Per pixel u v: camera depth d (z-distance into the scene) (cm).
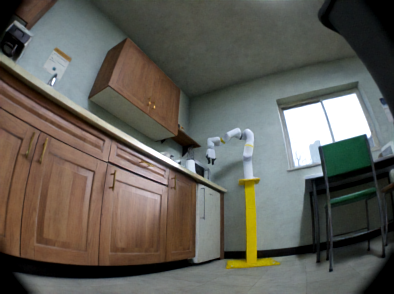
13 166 58.0
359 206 162.3
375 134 188.9
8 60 53.7
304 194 205.1
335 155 110.0
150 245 121.9
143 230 120.5
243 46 247.1
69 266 73.4
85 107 162.0
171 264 145.6
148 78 205.1
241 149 270.2
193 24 218.1
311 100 258.6
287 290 70.2
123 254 100.0
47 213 67.9
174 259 139.1
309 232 183.9
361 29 29.0
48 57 126.9
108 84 152.0
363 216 154.8
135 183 125.1
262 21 206.5
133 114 192.8
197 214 185.5
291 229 196.4
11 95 59.2
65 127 86.9
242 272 129.7
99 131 107.3
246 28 219.3
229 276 119.3
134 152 130.6
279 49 244.5
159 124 210.4
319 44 222.4
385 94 26.5
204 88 331.4
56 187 76.0
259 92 290.8
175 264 149.9
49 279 57.0
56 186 76.1
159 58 270.4
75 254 73.5
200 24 218.0
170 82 244.0
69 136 88.3
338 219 171.3
